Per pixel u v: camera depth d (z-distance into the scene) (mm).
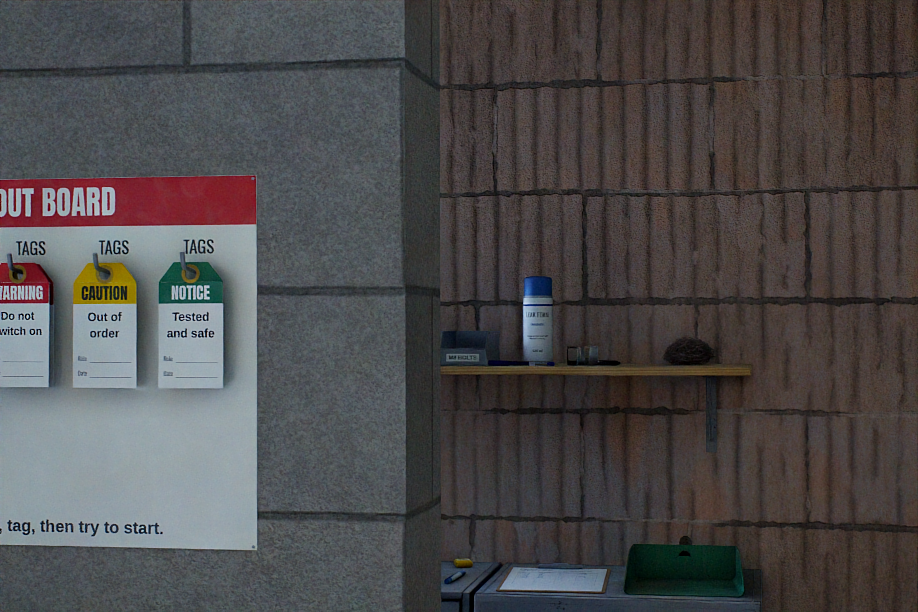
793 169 3708
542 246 3810
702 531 3740
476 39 3841
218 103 1863
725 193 3735
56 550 1895
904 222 3664
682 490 3749
